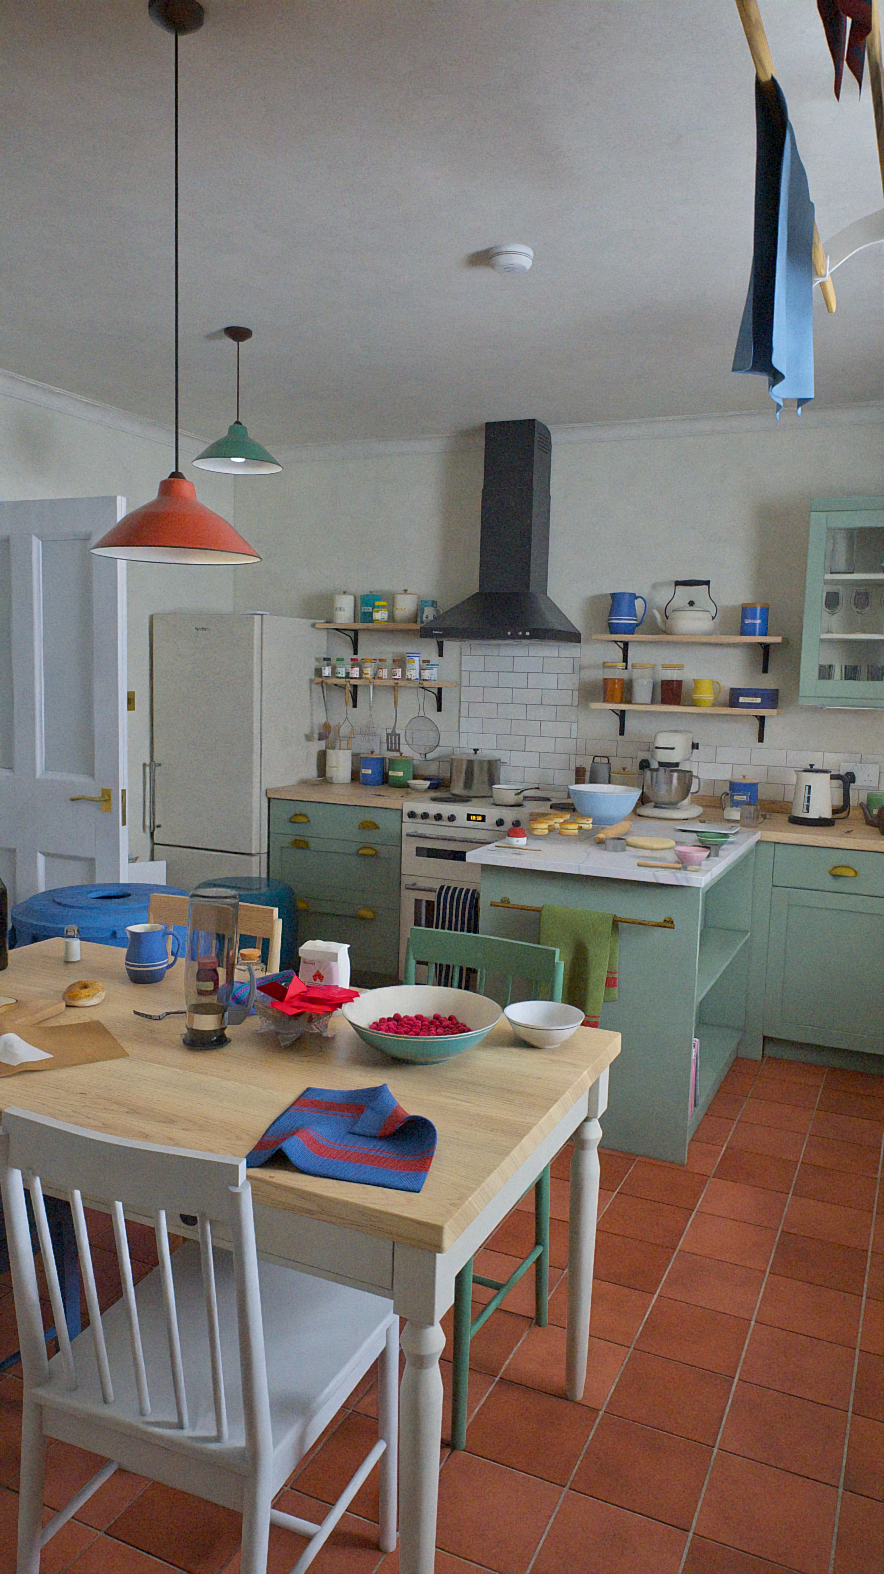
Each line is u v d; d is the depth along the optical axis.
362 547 5.364
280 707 5.082
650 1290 2.585
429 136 2.244
